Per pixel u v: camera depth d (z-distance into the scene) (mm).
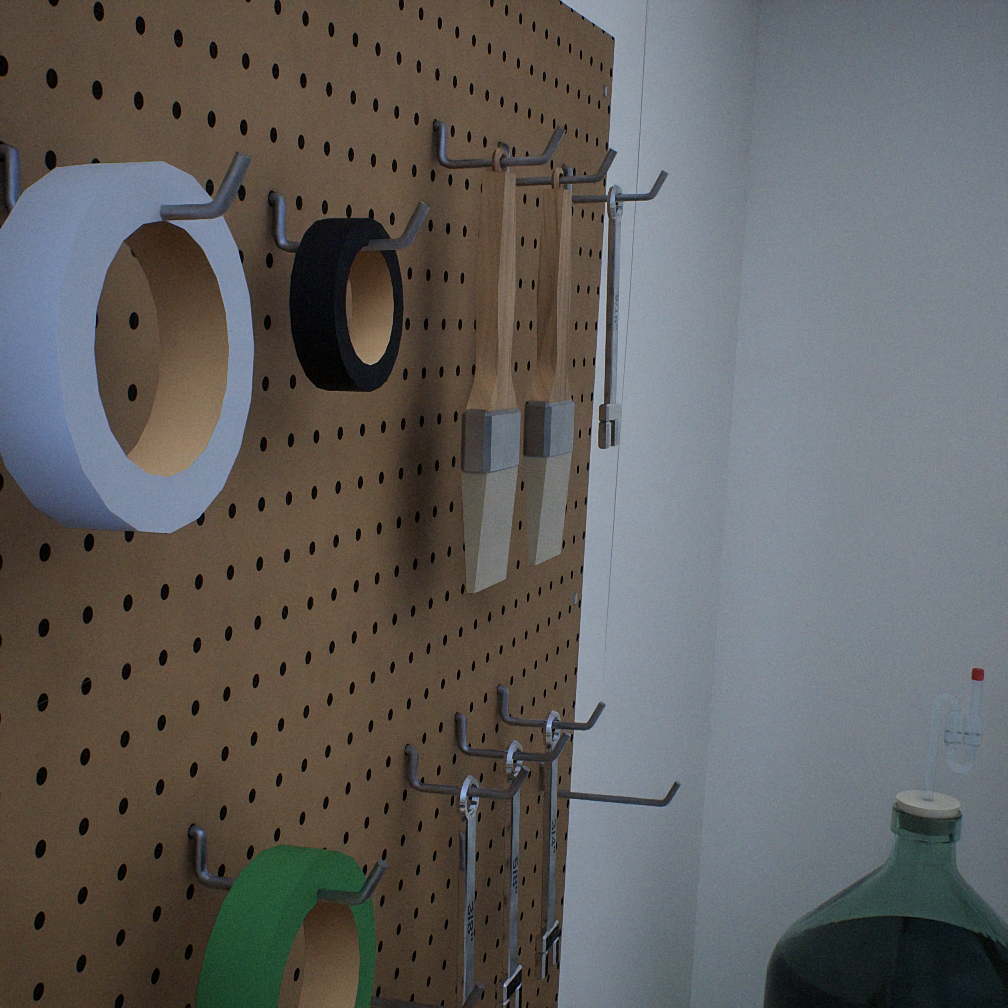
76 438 424
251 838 680
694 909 1856
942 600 1740
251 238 631
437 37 797
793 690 1804
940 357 1713
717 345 1680
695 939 1874
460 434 882
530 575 1032
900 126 1702
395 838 843
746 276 1772
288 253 663
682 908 1783
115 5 527
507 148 898
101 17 520
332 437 721
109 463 440
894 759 1775
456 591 899
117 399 550
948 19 1674
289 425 679
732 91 1634
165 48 559
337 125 697
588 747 1313
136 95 544
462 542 901
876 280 1727
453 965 955
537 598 1052
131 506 451
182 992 634
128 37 536
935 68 1684
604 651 1335
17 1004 526
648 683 1509
